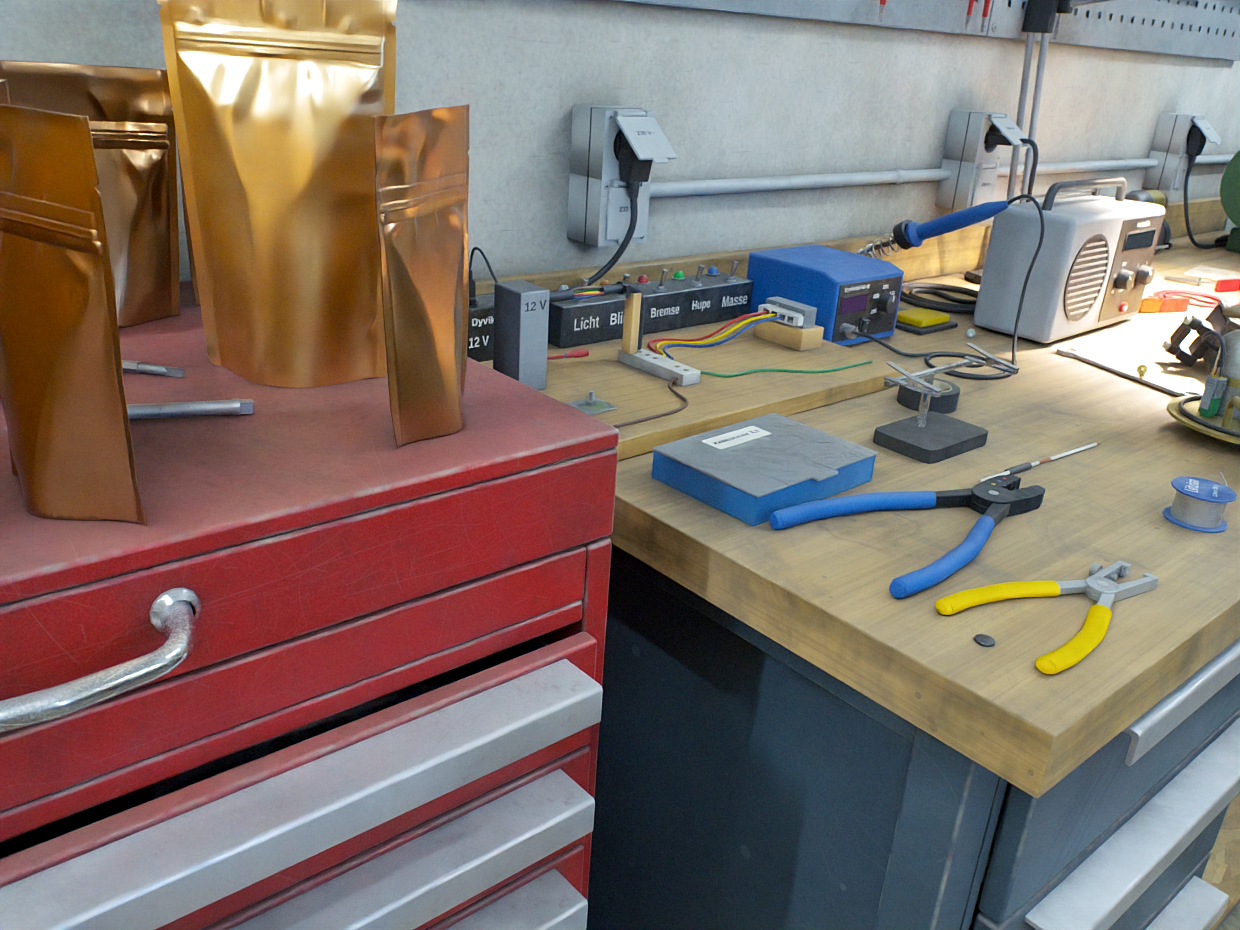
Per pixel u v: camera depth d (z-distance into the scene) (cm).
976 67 146.2
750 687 78.1
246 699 48.1
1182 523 75.7
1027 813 63.3
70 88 64.7
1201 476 85.4
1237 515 78.3
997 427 93.3
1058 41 155.3
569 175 106.3
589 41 102.4
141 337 68.1
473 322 92.9
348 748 50.7
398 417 52.8
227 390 59.9
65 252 40.0
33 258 41.3
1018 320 116.2
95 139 66.2
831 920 76.6
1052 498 79.0
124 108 66.4
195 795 46.4
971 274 152.5
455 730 52.5
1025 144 142.2
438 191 53.0
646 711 88.9
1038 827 64.8
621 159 102.5
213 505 46.1
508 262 104.9
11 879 41.6
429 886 53.2
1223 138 210.0
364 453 52.7
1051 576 66.9
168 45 56.7
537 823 57.8
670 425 83.0
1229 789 83.5
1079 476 83.5
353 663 51.5
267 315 59.8
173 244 70.9
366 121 57.4
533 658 58.2
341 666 51.1
